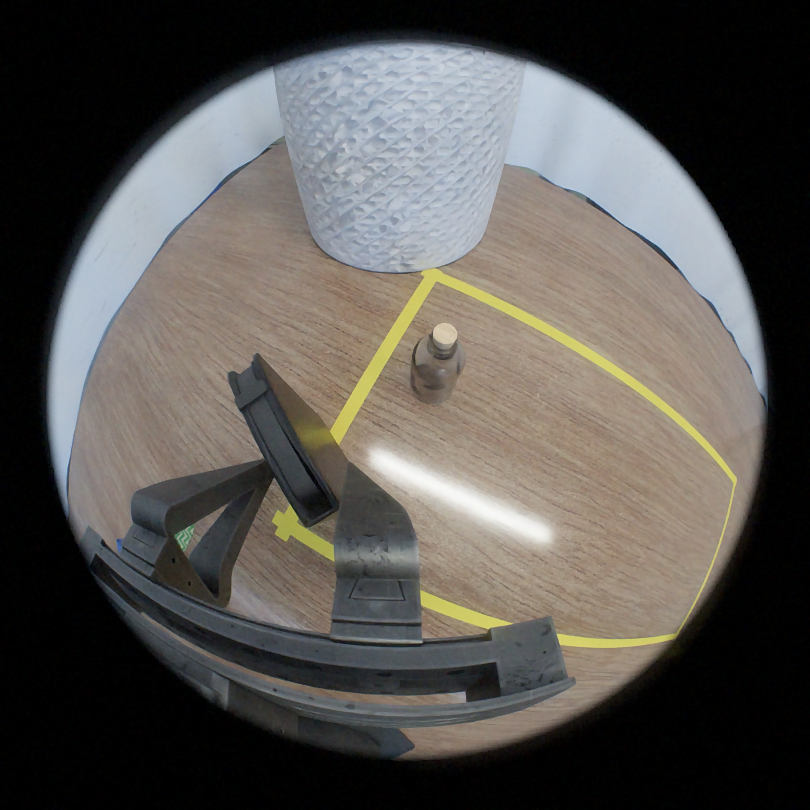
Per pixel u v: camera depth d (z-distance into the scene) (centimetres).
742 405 30.1
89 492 24.2
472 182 22.7
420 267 32.6
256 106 30.7
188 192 34.2
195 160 29.9
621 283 34.5
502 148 20.5
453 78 10.7
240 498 11.9
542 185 40.0
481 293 32.7
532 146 36.4
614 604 23.0
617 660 19.7
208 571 8.9
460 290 32.7
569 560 25.0
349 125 15.4
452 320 31.7
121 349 30.7
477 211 27.5
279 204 37.2
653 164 21.5
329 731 14.9
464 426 28.7
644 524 25.7
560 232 36.5
